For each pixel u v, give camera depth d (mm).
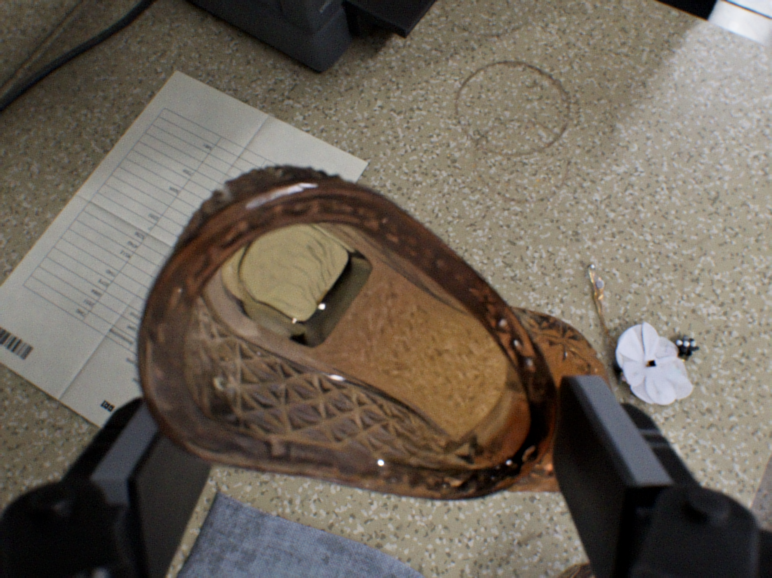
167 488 104
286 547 378
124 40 512
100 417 410
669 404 399
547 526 378
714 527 82
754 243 432
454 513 382
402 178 460
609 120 469
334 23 454
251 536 381
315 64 476
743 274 425
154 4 524
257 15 465
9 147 483
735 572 75
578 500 115
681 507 86
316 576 372
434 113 477
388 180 460
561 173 456
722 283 424
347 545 377
